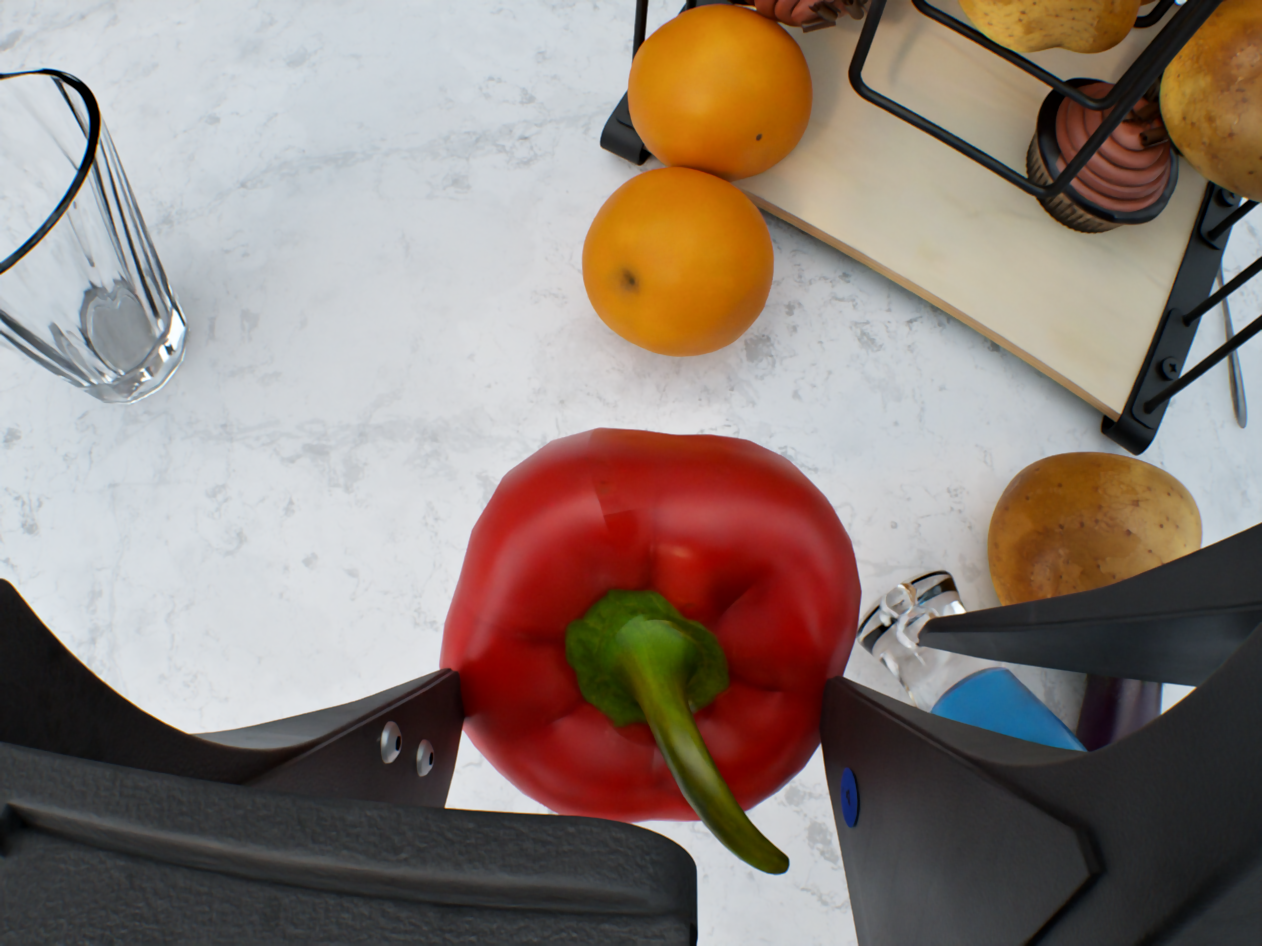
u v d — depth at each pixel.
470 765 0.285
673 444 0.156
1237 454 0.343
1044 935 0.064
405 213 0.347
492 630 0.148
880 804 0.112
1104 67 0.320
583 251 0.300
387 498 0.311
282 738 0.087
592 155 0.362
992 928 0.073
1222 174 0.234
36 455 0.305
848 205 0.330
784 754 0.150
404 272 0.339
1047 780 0.067
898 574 0.315
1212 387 0.353
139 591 0.293
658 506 0.142
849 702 0.130
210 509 0.304
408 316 0.333
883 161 0.329
